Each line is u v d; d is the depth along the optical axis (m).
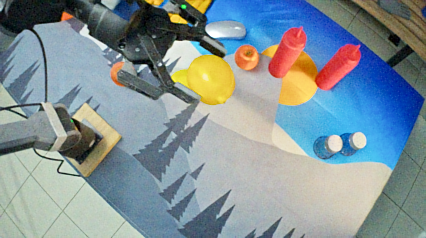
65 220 1.332
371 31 1.606
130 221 0.624
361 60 0.724
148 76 0.709
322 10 1.635
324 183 0.644
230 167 0.654
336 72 0.595
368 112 0.687
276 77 0.703
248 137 0.671
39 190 1.368
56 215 1.337
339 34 0.743
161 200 0.636
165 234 0.617
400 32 1.113
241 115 0.684
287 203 0.633
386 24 1.144
